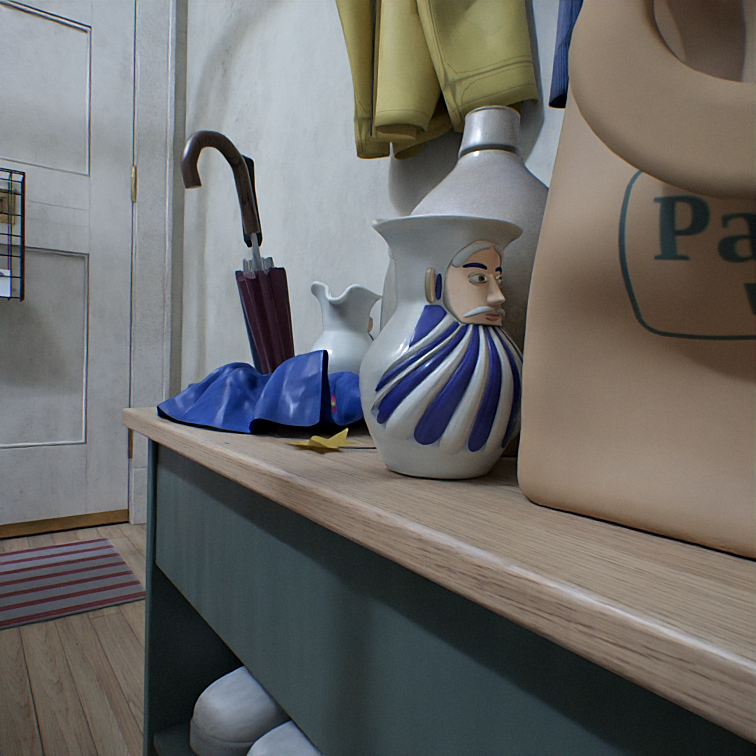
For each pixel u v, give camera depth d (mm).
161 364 1749
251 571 458
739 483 212
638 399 244
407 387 309
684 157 154
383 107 703
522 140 702
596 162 241
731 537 208
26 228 1540
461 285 320
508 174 437
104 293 1661
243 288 831
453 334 313
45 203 1563
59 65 1578
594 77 177
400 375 312
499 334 326
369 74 773
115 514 1703
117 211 1671
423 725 287
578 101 182
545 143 675
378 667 318
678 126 155
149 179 1703
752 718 136
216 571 522
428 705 284
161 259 1734
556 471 264
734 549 208
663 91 159
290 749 561
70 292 1621
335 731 354
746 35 183
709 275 196
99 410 1668
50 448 1598
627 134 167
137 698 862
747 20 182
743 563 203
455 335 314
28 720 803
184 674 715
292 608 401
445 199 435
